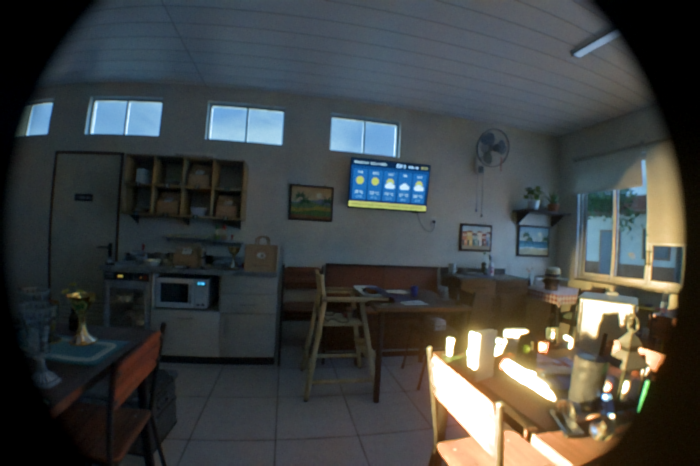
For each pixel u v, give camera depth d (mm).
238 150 3221
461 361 1231
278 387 2384
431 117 3628
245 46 2426
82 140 2907
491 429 757
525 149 3886
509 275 3637
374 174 3367
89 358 988
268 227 3286
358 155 3464
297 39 2326
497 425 723
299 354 3105
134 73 2807
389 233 3540
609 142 3196
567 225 3824
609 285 3164
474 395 837
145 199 3048
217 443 1631
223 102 3210
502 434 719
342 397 2287
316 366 2835
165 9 1911
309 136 3360
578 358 832
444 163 3662
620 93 2543
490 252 3790
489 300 3290
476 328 3263
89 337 1127
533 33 1987
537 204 3666
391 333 3139
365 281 3426
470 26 2023
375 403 2217
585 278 3540
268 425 1863
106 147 2960
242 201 2959
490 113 3490
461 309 2302
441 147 3654
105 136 2956
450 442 1117
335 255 3424
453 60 2487
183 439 1623
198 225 3153
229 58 2609
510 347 1310
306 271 3227
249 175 3245
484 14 1878
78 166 2904
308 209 3344
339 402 2211
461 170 3706
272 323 2741
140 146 3030
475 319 3259
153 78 2937
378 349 2218
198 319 2621
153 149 3056
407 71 2733
